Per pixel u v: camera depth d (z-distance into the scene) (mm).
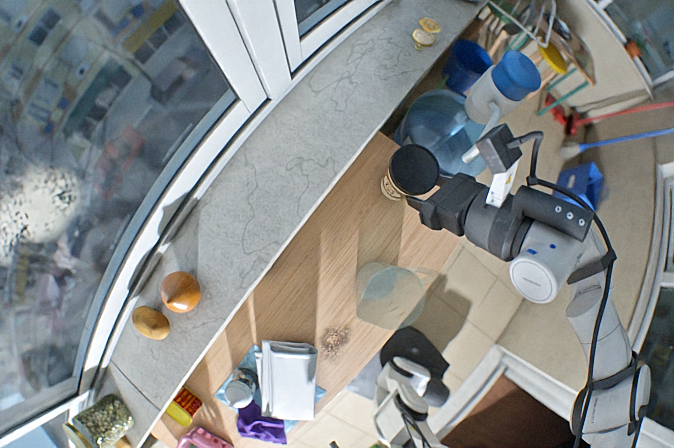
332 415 1269
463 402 1261
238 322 528
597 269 179
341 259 537
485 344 1293
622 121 887
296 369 459
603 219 926
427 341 1135
